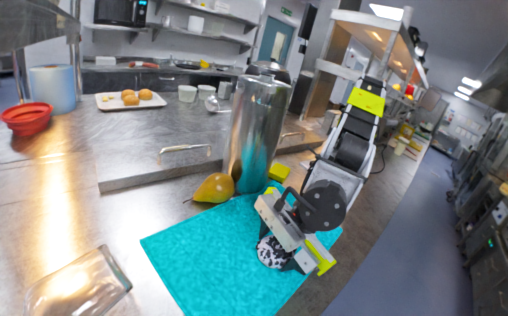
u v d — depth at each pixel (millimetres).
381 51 1426
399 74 2250
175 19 2276
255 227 466
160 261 335
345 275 394
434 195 3091
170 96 1205
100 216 379
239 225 460
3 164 389
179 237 392
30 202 337
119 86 1861
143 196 466
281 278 362
